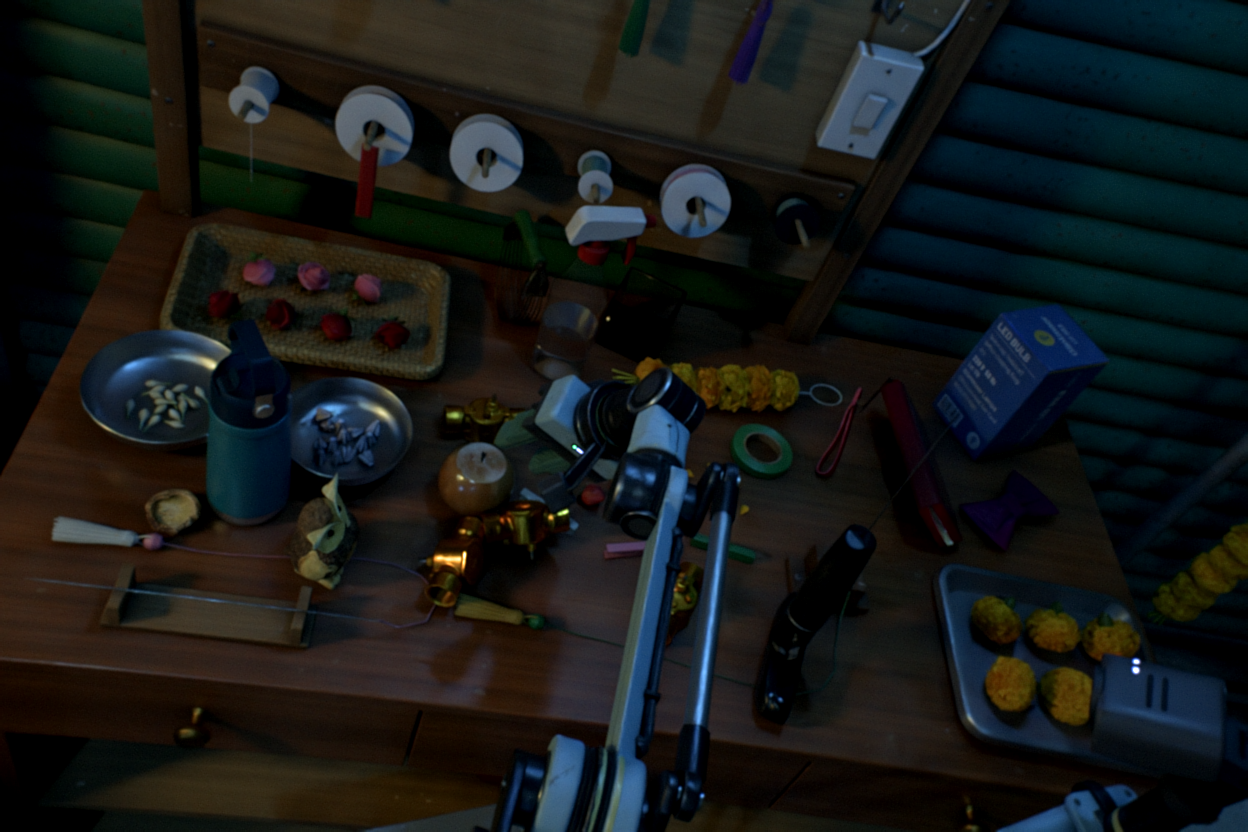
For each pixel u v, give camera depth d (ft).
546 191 4.246
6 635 3.115
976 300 5.345
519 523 3.604
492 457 3.667
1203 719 2.240
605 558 3.779
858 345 4.906
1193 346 5.567
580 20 3.718
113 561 3.327
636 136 4.003
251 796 4.340
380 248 4.507
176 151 4.105
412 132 3.938
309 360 3.919
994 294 5.348
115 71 4.483
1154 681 2.320
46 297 5.443
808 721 3.578
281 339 4.041
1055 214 4.987
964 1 3.652
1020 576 4.241
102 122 4.661
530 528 3.613
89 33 4.415
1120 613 4.164
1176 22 4.278
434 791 4.523
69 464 3.502
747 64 3.686
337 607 3.406
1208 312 5.388
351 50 3.820
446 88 3.880
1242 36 4.326
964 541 4.285
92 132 4.719
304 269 4.150
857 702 3.675
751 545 3.992
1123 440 6.122
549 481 2.945
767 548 4.003
